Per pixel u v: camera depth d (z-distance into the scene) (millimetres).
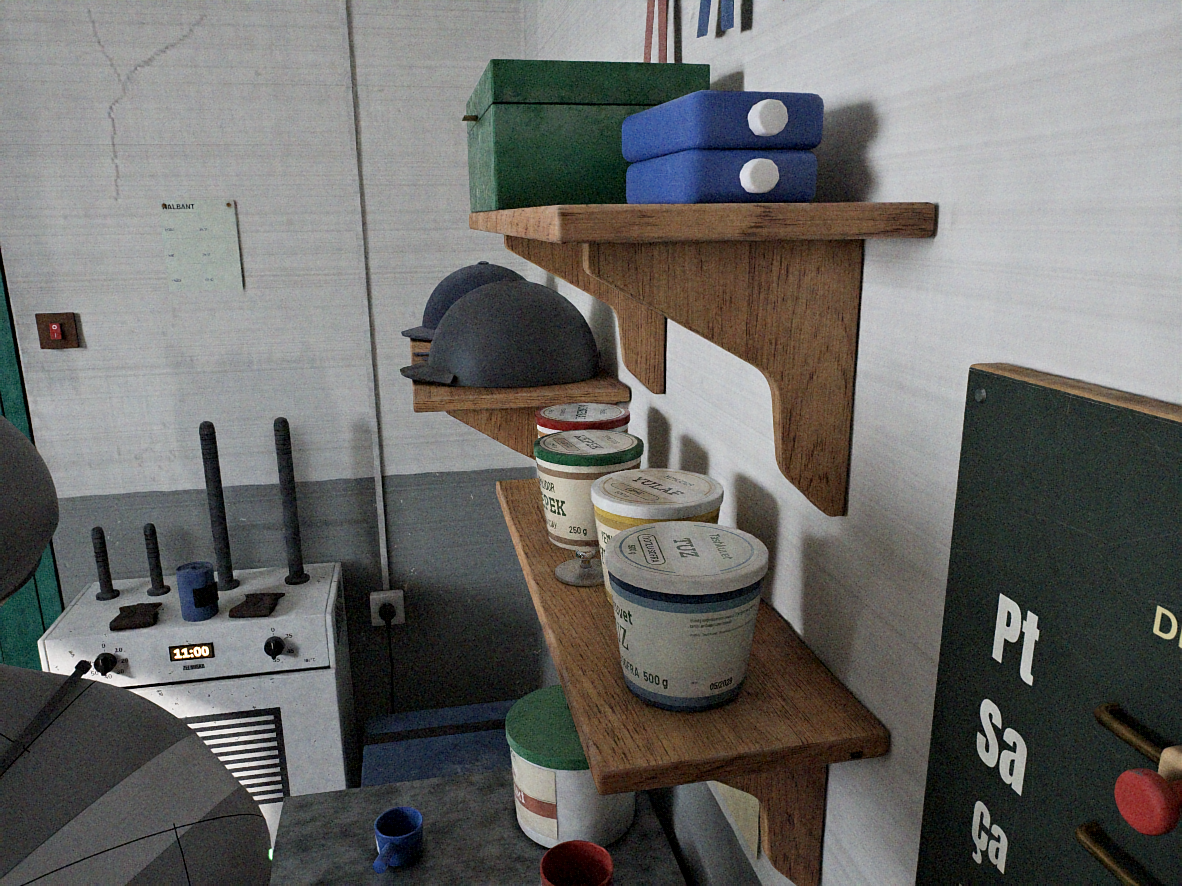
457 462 2226
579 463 863
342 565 2234
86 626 1864
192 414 2068
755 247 565
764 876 835
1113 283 377
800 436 605
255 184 1970
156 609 1943
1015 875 431
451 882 1053
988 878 453
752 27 741
